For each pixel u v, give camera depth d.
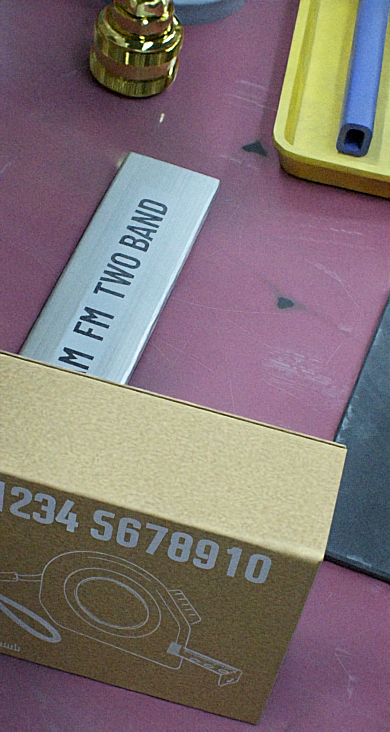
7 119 0.565
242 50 0.612
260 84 0.599
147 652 0.405
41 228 0.531
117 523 0.366
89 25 0.608
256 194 0.558
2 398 0.375
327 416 0.495
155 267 0.520
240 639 0.390
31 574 0.391
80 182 0.549
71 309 0.502
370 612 0.450
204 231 0.542
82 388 0.381
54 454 0.367
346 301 0.530
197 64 0.602
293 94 0.577
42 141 0.560
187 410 0.381
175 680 0.412
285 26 0.626
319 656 0.437
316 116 0.587
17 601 0.402
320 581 0.454
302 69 0.601
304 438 0.381
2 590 0.399
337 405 0.499
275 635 0.385
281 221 0.551
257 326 0.516
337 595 0.452
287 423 0.491
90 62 0.584
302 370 0.506
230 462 0.373
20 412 0.373
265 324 0.517
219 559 0.367
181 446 0.374
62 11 0.611
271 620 0.381
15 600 0.401
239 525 0.361
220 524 0.361
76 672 0.421
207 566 0.370
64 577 0.388
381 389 0.501
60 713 0.414
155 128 0.573
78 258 0.517
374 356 0.510
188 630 0.393
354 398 0.497
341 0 0.639
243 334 0.513
